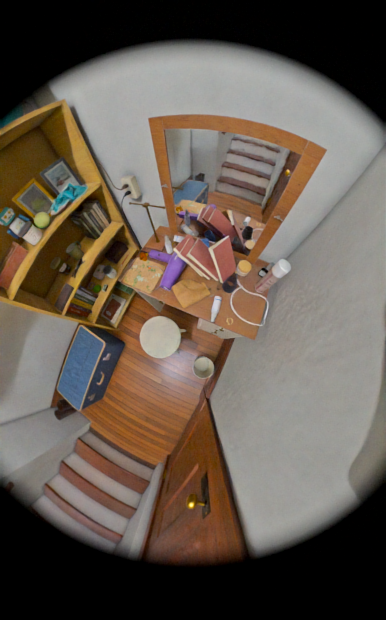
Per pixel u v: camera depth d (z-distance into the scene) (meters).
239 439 0.308
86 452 0.697
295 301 0.396
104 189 0.516
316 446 0.107
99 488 0.456
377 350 0.094
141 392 1.101
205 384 1.106
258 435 0.252
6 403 0.347
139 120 0.216
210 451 0.373
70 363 0.843
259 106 0.121
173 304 0.578
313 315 0.285
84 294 0.800
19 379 0.486
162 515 0.245
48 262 0.576
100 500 0.376
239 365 0.658
